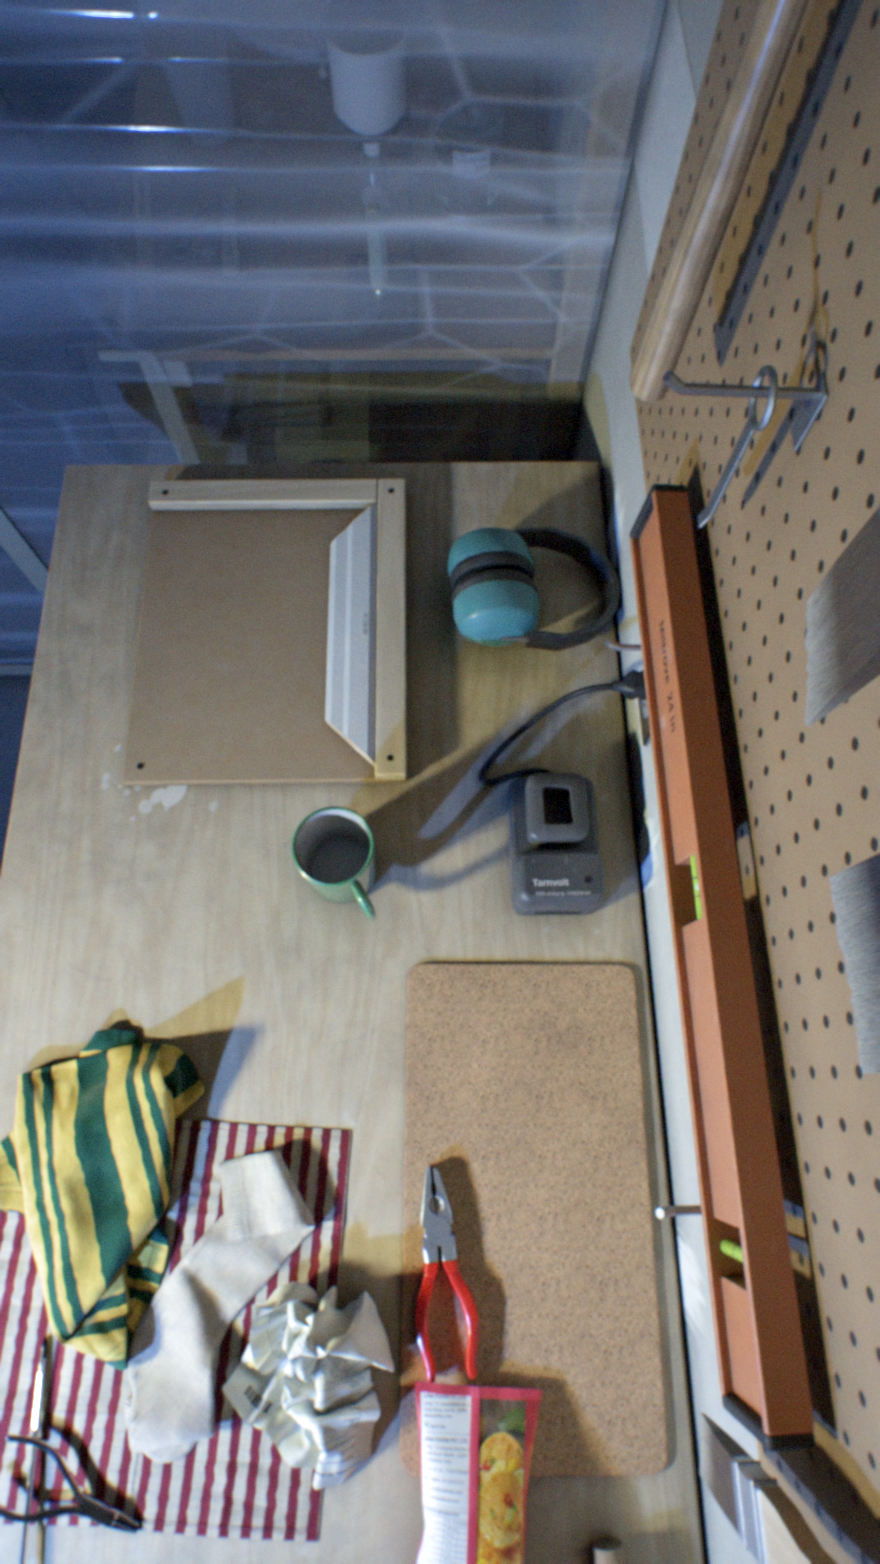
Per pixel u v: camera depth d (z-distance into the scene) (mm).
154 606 965
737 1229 496
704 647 561
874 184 368
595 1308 747
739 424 531
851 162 388
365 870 781
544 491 1039
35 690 942
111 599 982
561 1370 732
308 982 841
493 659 962
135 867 877
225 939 854
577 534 1019
